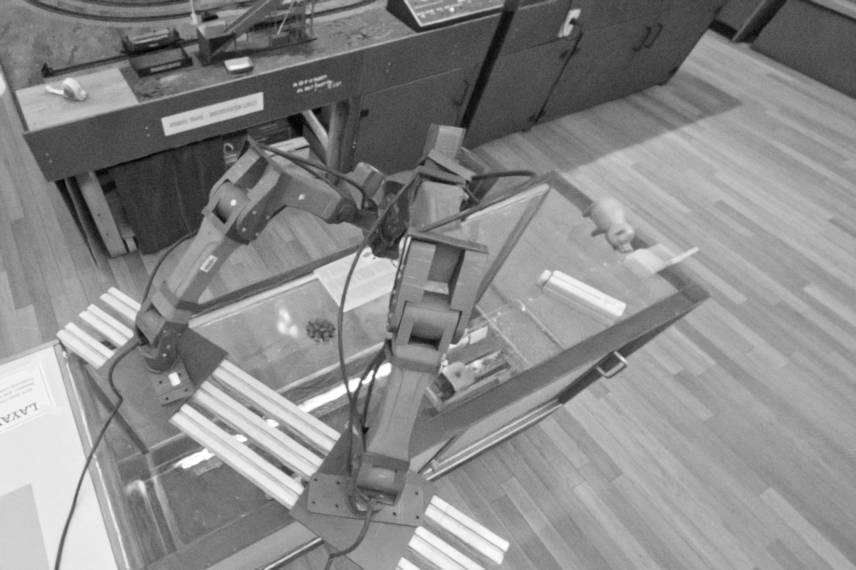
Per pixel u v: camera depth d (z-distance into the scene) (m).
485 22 2.167
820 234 2.572
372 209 0.914
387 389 0.616
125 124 1.754
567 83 2.819
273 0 1.856
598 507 1.754
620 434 1.914
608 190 2.744
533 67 2.563
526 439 1.896
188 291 0.773
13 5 2.158
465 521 0.769
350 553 0.734
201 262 0.747
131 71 1.865
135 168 1.969
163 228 2.293
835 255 2.489
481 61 2.355
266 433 0.854
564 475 1.819
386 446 0.637
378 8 2.205
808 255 2.484
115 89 1.784
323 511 0.759
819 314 2.269
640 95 3.309
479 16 2.147
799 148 2.999
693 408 1.985
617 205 1.128
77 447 0.899
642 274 1.105
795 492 1.797
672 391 2.027
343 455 0.820
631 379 2.055
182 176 2.109
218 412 0.868
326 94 2.070
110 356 0.929
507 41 2.324
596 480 1.809
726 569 1.646
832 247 2.520
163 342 0.801
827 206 2.699
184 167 2.067
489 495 1.771
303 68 1.916
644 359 2.114
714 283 2.366
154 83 1.818
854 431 1.939
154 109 1.761
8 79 1.818
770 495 1.789
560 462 1.847
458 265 0.537
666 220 2.613
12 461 0.882
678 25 2.879
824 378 2.075
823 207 2.694
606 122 3.121
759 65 3.566
